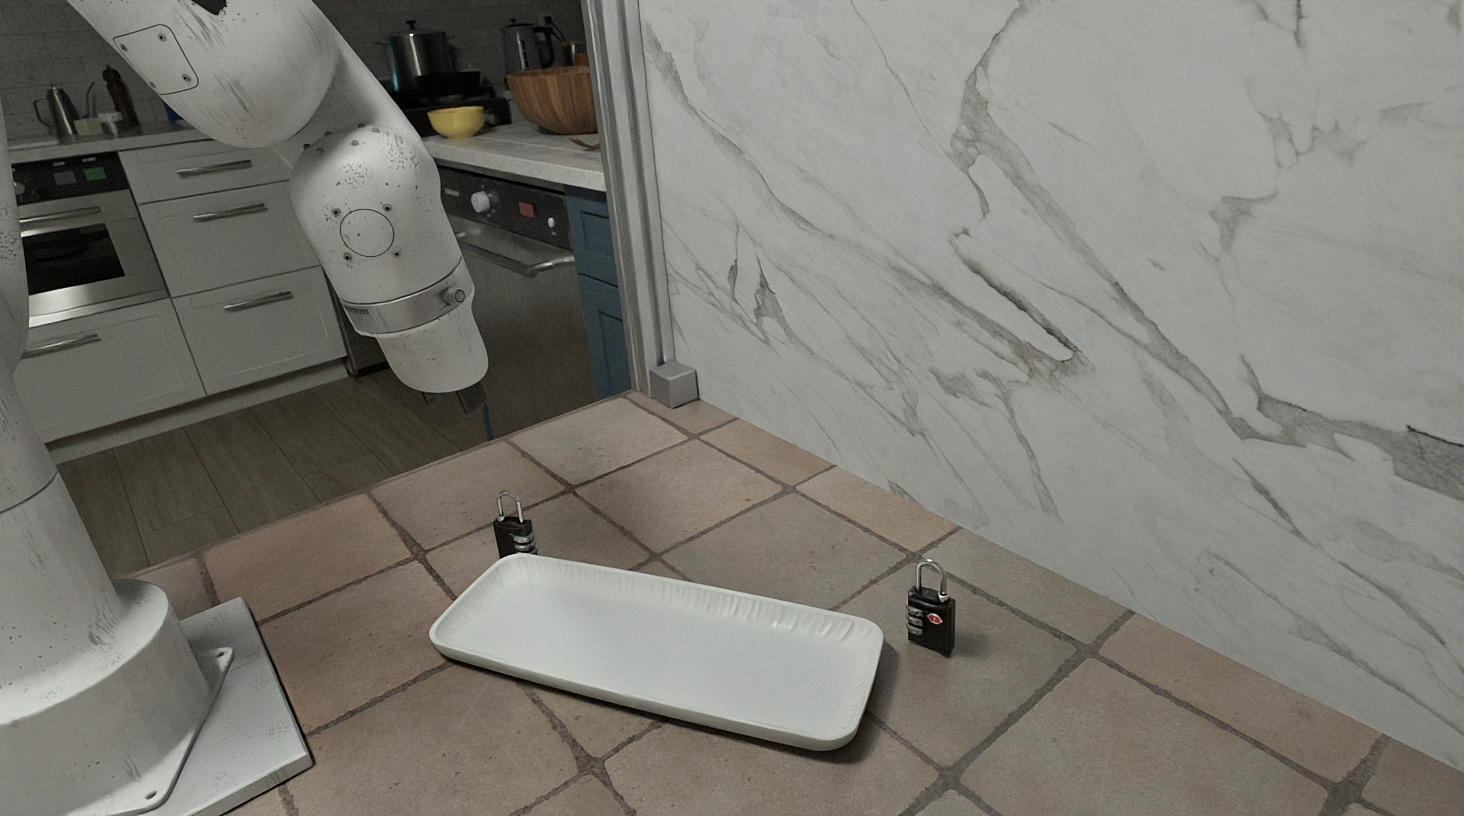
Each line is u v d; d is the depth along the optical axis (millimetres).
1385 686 448
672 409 895
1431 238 373
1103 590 573
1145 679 503
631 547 666
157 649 471
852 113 615
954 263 585
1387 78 367
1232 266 442
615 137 808
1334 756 445
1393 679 444
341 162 442
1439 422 392
